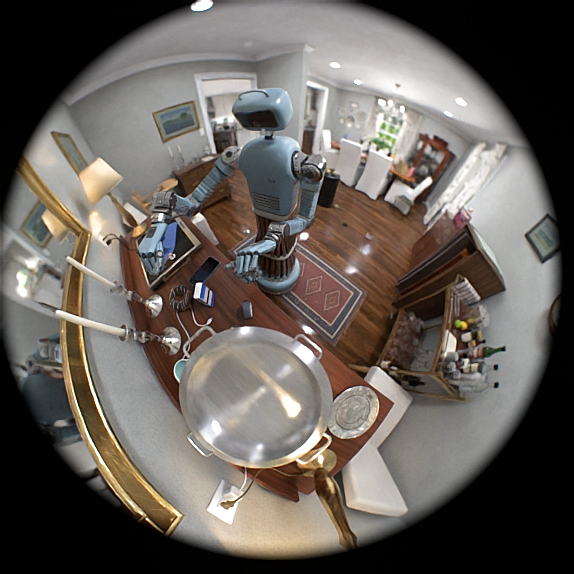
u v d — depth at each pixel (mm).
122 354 250
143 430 127
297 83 931
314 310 1390
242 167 498
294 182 509
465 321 458
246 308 428
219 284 537
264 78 1007
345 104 2238
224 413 222
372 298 1445
